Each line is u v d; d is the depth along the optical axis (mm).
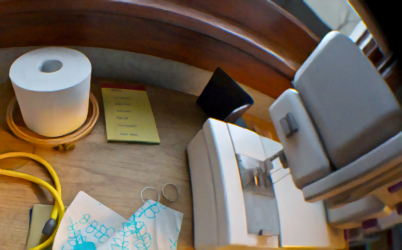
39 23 268
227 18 185
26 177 293
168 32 238
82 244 265
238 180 191
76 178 296
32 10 215
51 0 197
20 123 333
